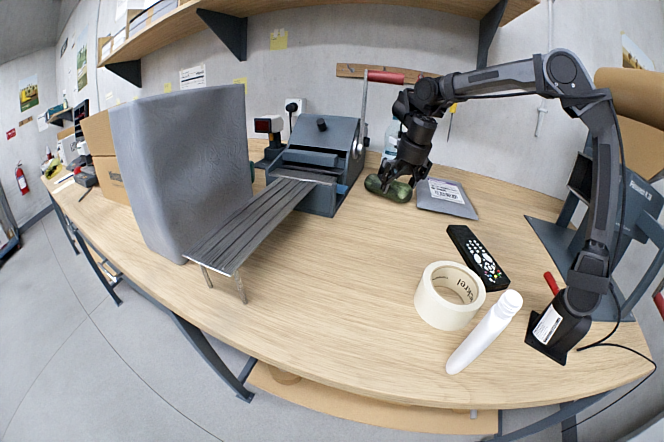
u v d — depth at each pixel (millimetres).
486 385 202
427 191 622
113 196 533
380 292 347
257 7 562
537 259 413
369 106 744
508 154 653
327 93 762
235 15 611
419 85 391
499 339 258
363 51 647
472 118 645
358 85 716
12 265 841
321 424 761
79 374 574
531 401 162
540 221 564
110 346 832
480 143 676
